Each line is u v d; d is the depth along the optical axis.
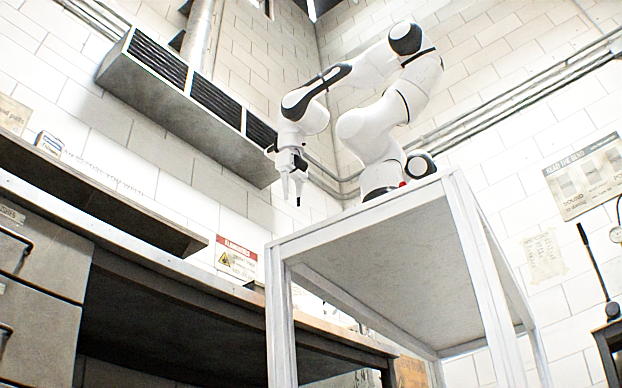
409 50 1.214
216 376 1.776
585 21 2.821
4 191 0.787
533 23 3.152
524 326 1.524
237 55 3.385
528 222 2.542
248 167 2.641
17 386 0.691
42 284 0.782
